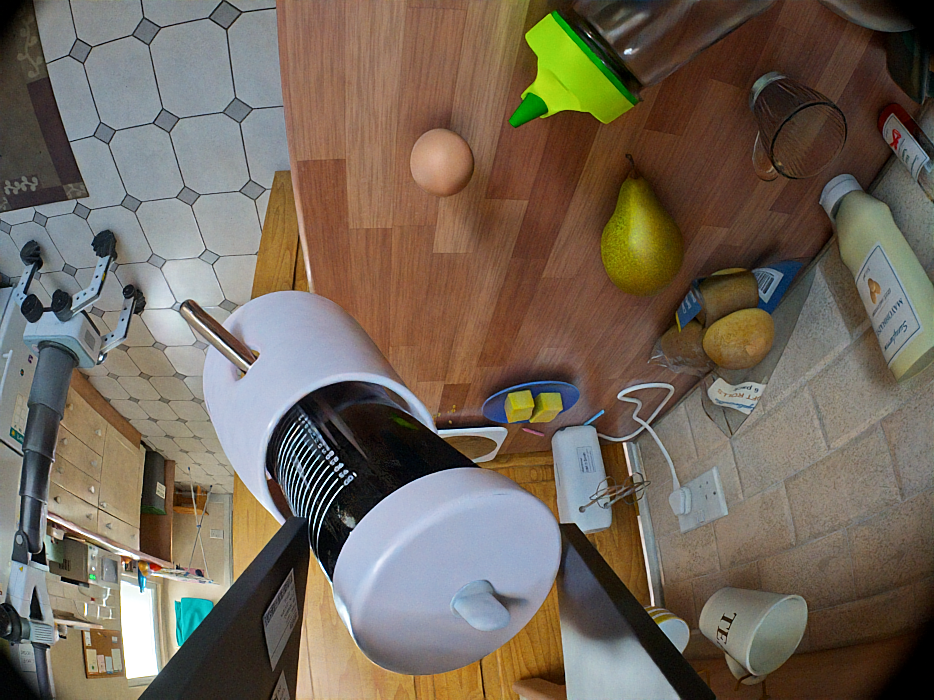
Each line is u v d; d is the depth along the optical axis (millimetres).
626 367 715
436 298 525
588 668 78
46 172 1166
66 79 925
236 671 57
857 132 336
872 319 366
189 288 1840
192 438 3207
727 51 284
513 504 93
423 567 86
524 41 285
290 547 95
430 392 716
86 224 1424
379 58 287
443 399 740
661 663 52
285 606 86
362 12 255
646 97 326
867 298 368
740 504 669
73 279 1650
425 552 85
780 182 403
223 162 1356
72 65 896
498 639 102
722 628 383
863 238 356
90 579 2123
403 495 92
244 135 1288
